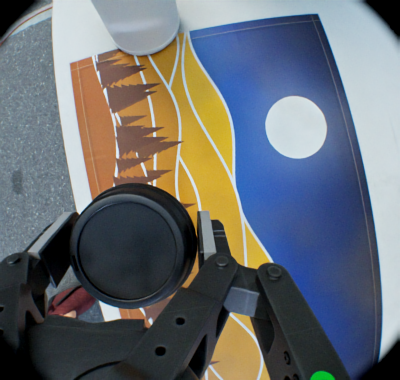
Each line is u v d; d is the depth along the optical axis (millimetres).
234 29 208
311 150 207
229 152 208
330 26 210
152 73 209
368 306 205
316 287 206
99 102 210
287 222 207
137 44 189
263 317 78
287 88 207
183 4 212
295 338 54
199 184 208
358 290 205
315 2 210
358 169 206
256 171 207
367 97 209
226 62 208
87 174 210
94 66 210
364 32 209
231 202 207
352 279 205
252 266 207
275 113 207
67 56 214
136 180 209
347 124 206
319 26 207
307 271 206
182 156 208
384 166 208
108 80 210
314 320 59
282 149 207
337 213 206
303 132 207
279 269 76
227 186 208
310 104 207
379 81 209
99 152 210
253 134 207
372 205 208
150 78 209
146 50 199
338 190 206
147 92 209
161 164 209
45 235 95
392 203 208
